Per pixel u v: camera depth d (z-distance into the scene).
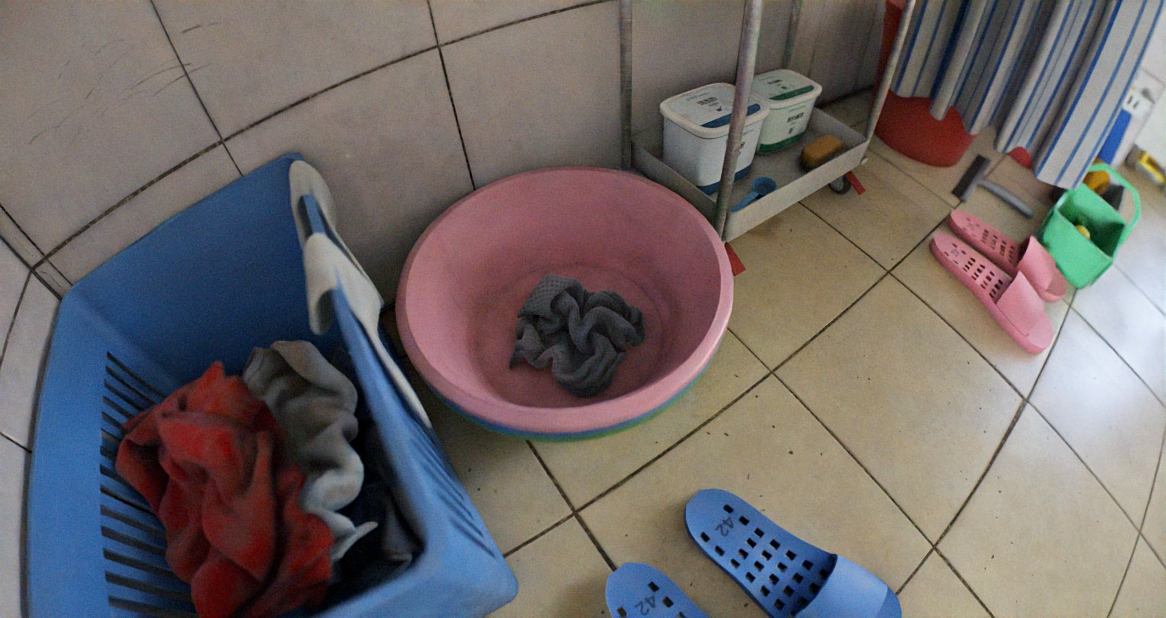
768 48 0.740
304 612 0.384
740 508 0.448
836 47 0.844
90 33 0.237
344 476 0.380
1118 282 0.590
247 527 0.277
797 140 0.737
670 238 0.561
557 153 0.658
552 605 0.418
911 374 0.539
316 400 0.405
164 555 0.347
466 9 0.444
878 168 0.814
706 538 0.445
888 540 0.417
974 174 0.790
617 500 0.483
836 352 0.572
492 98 0.541
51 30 0.209
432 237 0.535
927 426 0.492
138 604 0.271
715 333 0.426
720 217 0.562
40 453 0.219
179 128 0.347
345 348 0.618
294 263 0.492
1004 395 0.498
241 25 0.325
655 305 0.605
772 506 0.462
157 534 0.355
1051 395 0.483
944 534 0.408
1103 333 0.528
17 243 0.280
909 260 0.662
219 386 0.315
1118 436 0.418
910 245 0.682
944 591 0.368
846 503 0.451
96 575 0.217
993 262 0.645
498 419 0.389
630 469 0.504
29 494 0.194
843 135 0.706
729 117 0.584
